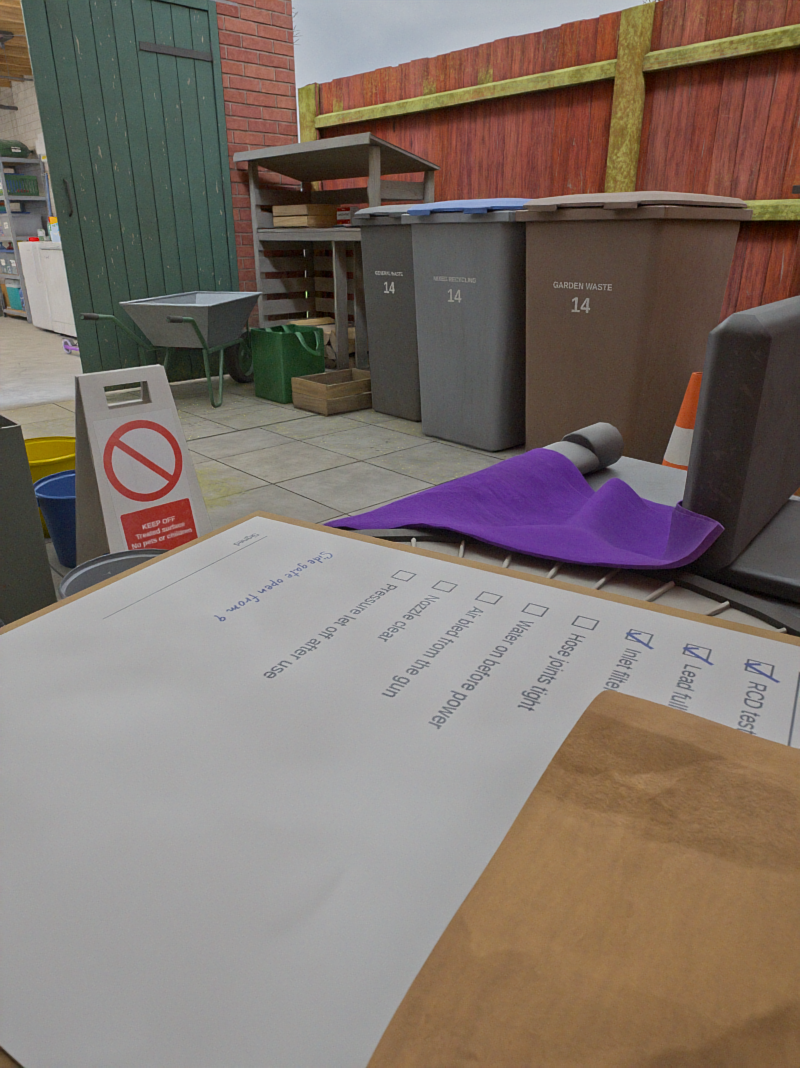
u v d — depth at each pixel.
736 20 2.855
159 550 1.644
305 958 0.135
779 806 0.147
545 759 0.186
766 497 0.345
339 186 4.766
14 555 1.705
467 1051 0.105
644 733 0.168
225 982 0.131
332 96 4.603
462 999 0.112
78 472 1.789
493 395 3.070
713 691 0.213
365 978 0.132
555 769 0.158
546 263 2.681
